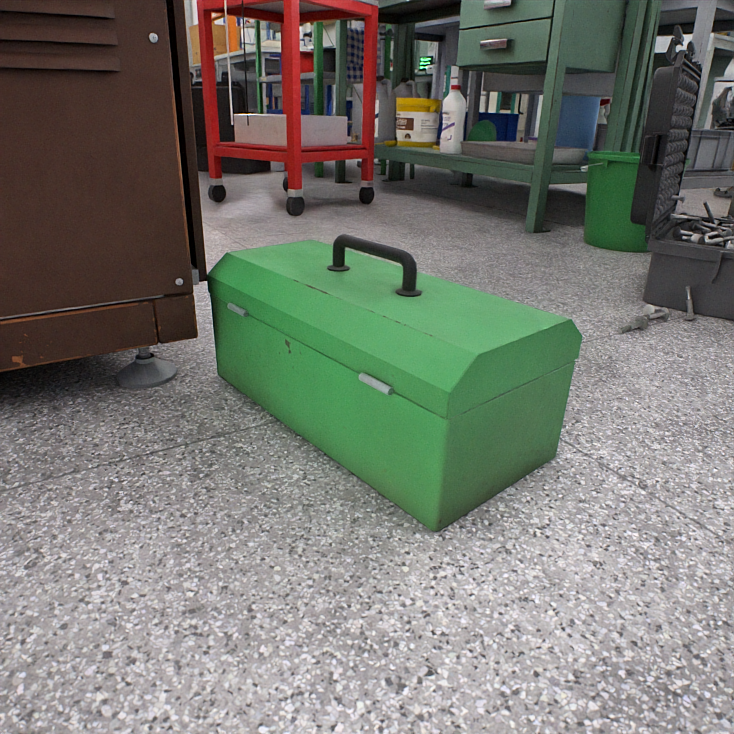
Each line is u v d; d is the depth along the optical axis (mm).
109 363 809
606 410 721
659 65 4077
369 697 358
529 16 1615
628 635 406
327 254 734
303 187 2629
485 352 452
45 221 578
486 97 4837
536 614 422
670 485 576
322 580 449
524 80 2399
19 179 552
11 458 586
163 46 572
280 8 2027
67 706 344
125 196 609
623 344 932
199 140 3037
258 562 464
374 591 440
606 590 445
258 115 1975
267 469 584
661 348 921
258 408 701
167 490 547
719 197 2852
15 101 526
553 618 419
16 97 525
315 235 1649
